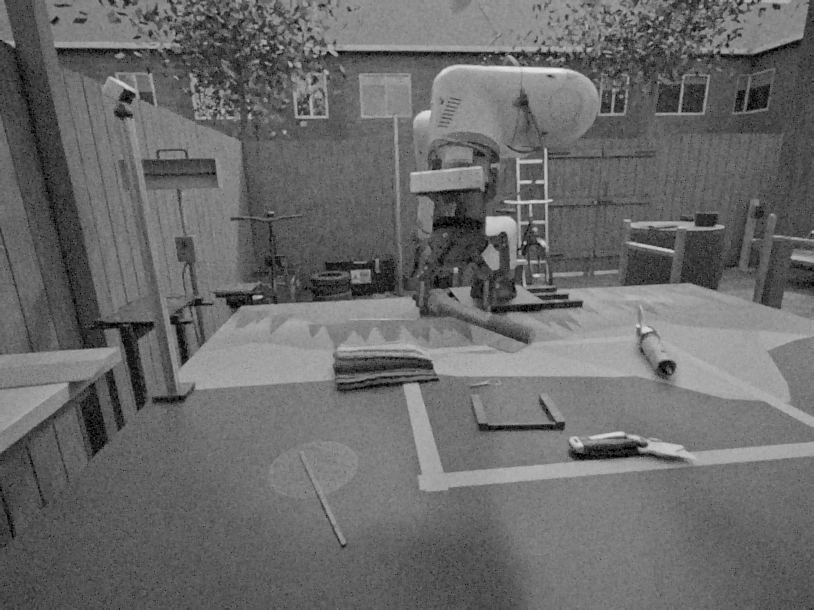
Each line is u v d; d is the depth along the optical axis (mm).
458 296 1437
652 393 811
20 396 837
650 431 690
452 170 530
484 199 594
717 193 5982
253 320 1328
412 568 456
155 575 456
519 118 601
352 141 5199
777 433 675
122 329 1353
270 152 5112
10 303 1515
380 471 611
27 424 775
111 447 687
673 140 5708
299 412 778
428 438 687
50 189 1736
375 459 639
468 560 463
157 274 792
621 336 1108
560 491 562
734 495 547
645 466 606
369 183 5349
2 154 1520
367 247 5547
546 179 5450
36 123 1672
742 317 1230
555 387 845
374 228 5498
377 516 529
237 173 4789
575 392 823
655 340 946
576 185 5662
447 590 430
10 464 1475
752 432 680
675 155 5764
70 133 1752
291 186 5240
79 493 584
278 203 5271
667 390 821
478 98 591
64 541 504
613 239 5924
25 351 1571
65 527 525
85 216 1818
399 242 5010
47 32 1650
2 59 1546
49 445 1662
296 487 584
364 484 586
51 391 854
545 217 5505
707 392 809
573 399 797
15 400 821
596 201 5702
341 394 841
